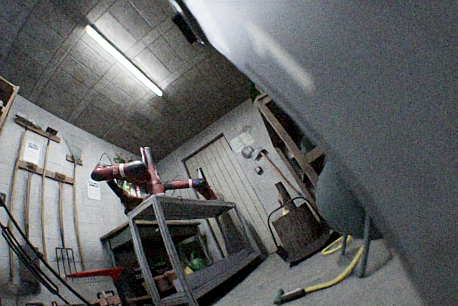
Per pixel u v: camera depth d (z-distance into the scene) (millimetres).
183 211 1709
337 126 173
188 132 3151
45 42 1056
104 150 2297
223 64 2336
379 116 99
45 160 1279
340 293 373
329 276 544
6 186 794
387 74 72
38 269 648
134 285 1331
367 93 99
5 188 778
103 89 1820
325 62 122
